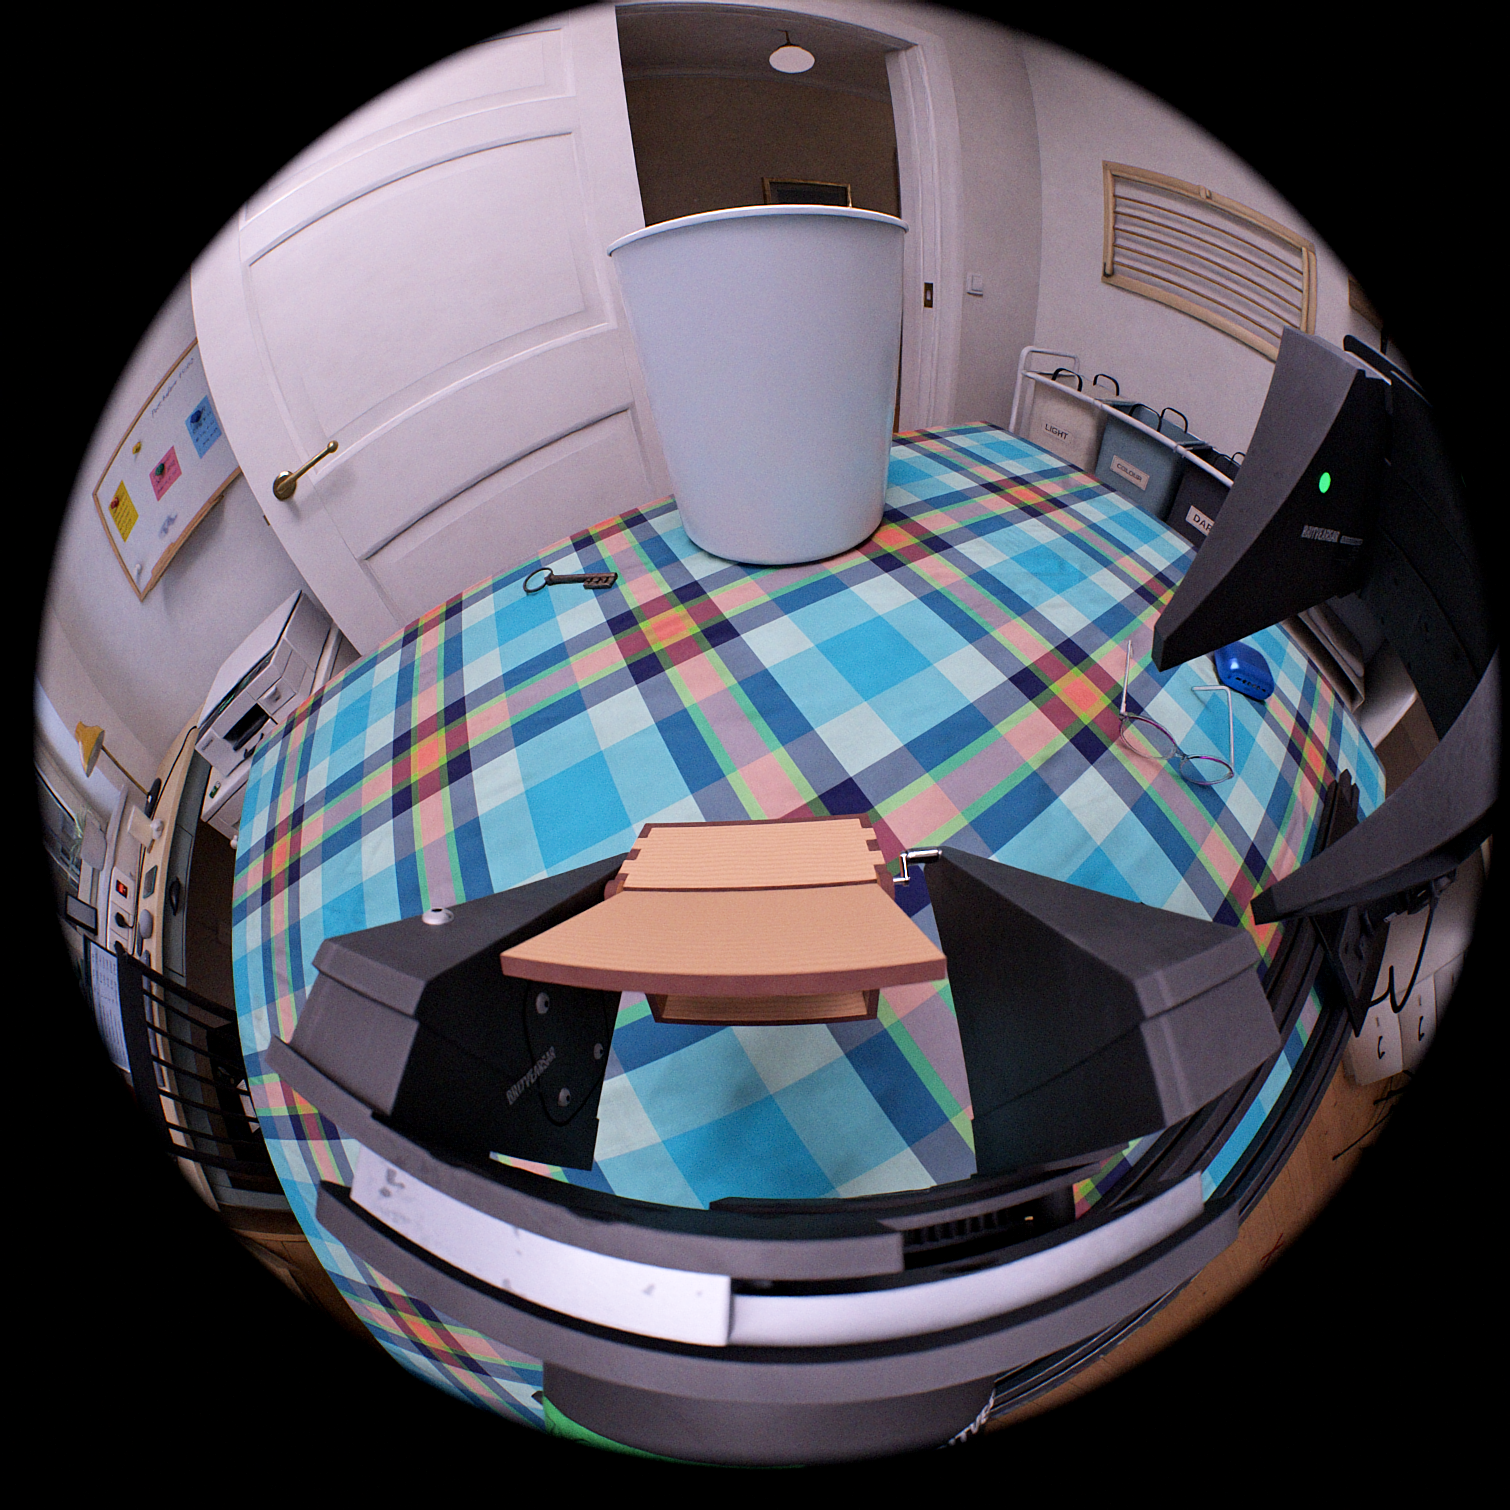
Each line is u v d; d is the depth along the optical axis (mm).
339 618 620
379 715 420
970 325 1066
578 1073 71
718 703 381
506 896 78
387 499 583
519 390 645
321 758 393
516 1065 53
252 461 312
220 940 565
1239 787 276
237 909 267
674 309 262
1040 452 679
